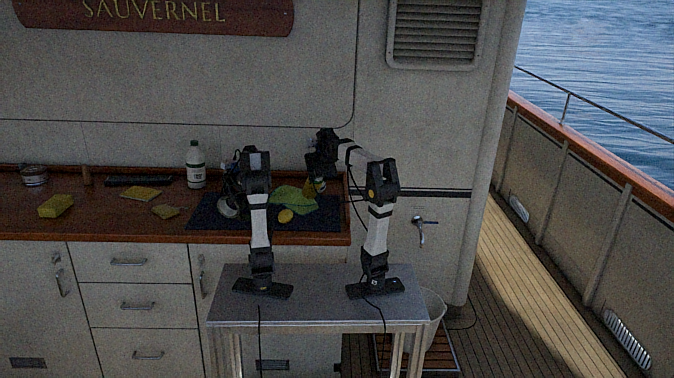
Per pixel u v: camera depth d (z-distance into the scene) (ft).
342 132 6.879
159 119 6.701
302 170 7.144
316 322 4.449
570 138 9.766
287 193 6.422
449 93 6.651
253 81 6.485
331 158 4.987
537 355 7.764
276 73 6.443
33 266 5.647
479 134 6.946
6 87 6.440
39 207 5.675
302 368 6.542
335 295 4.812
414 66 6.319
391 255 7.905
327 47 6.300
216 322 4.386
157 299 5.923
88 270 5.694
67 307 5.946
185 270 5.729
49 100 6.537
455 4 5.998
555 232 10.406
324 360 6.482
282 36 6.173
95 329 6.124
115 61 6.316
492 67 6.497
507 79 6.526
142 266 5.686
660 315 7.131
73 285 5.791
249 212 6.010
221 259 5.667
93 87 6.469
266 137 6.886
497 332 8.240
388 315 4.556
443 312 7.257
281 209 6.120
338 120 6.773
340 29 6.199
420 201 7.442
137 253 5.598
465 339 8.049
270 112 6.694
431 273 8.098
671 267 6.929
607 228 8.509
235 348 5.730
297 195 6.391
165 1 5.929
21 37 6.147
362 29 6.224
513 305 8.951
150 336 6.203
